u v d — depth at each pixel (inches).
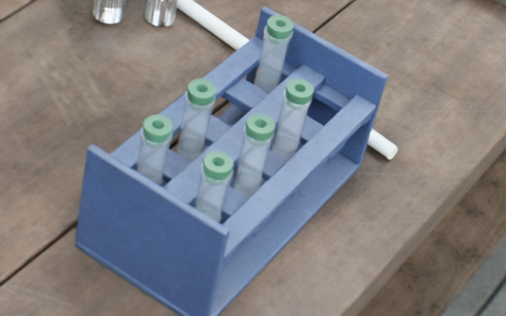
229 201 29.99
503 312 74.82
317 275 31.57
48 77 34.81
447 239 63.59
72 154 32.94
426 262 62.22
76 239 30.58
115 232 29.68
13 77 34.56
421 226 33.52
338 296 31.22
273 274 31.33
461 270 62.28
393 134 35.79
